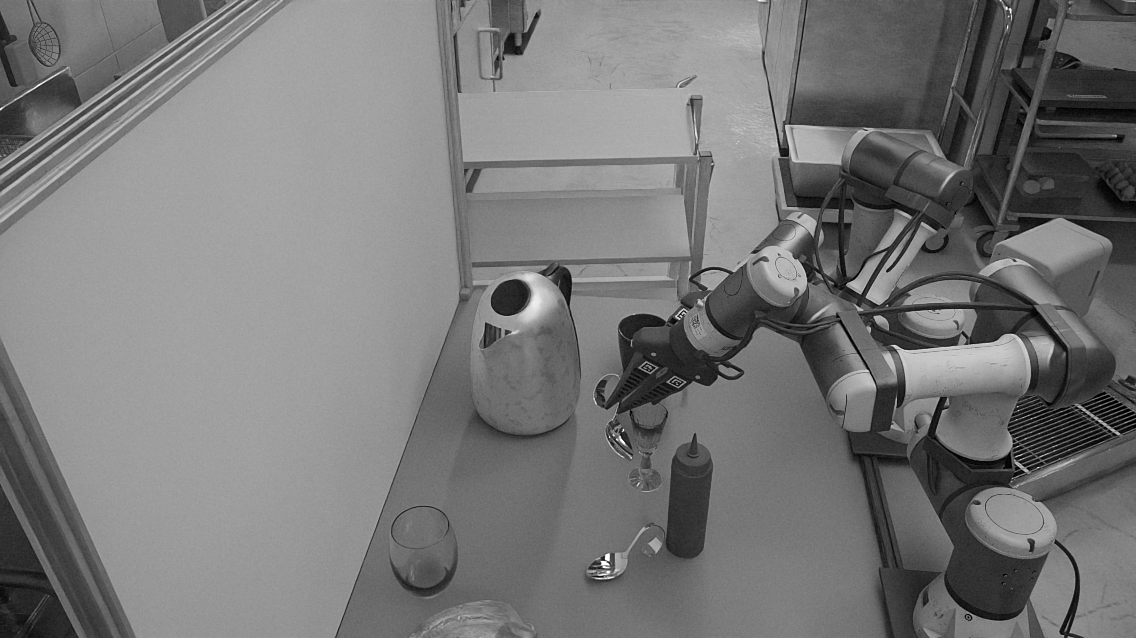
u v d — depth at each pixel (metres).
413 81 1.355
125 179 0.638
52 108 2.062
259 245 0.860
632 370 1.094
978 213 3.496
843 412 0.868
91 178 0.600
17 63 1.851
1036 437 2.319
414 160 1.385
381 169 1.224
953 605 1.052
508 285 1.352
